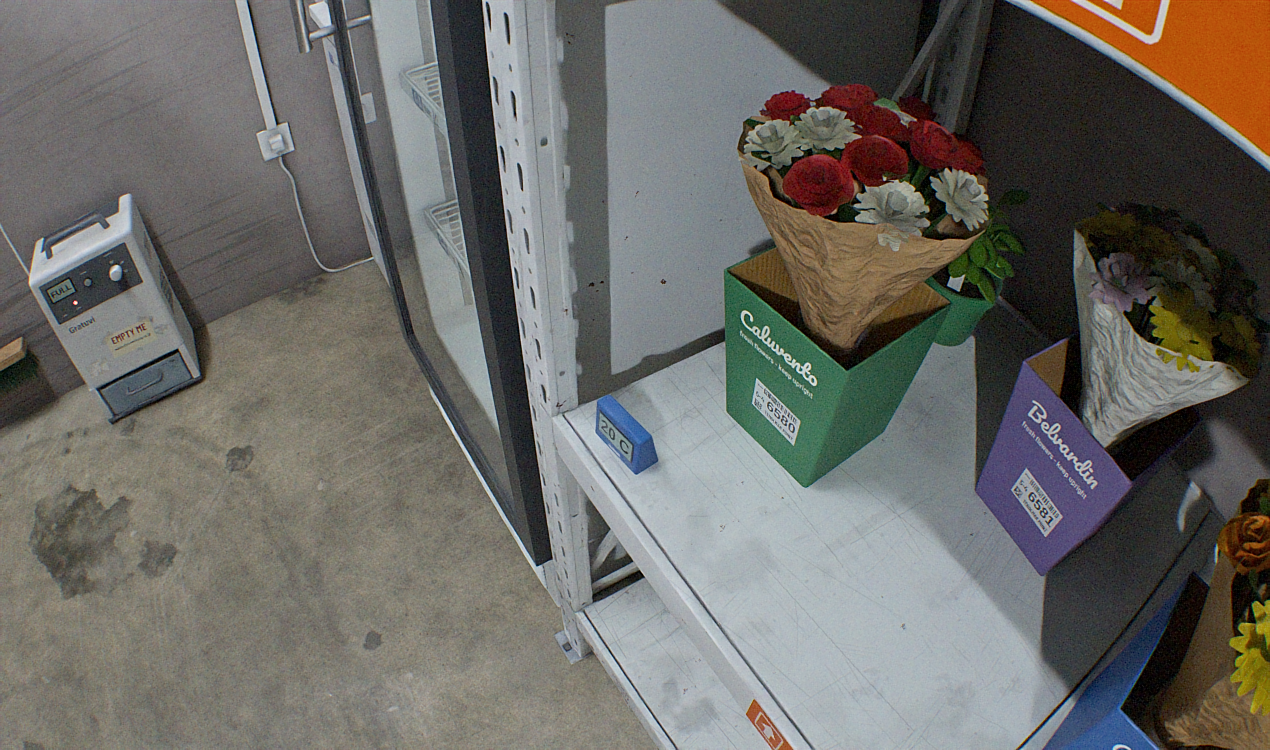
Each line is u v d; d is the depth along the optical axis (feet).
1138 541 2.096
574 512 3.045
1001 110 2.596
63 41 3.808
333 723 3.848
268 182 5.674
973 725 1.753
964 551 2.141
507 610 4.390
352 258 6.657
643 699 3.375
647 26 2.070
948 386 2.608
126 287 4.734
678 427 2.509
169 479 5.016
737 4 2.166
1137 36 0.441
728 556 2.177
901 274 1.715
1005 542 2.150
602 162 2.347
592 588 3.923
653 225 2.657
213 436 5.302
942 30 2.393
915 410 2.535
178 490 4.950
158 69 4.464
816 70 2.538
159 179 5.052
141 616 4.224
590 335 2.872
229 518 4.801
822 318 2.032
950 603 2.024
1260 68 0.342
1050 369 1.982
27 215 4.448
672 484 2.356
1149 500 2.205
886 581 2.092
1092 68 2.100
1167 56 0.423
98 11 3.846
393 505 4.902
